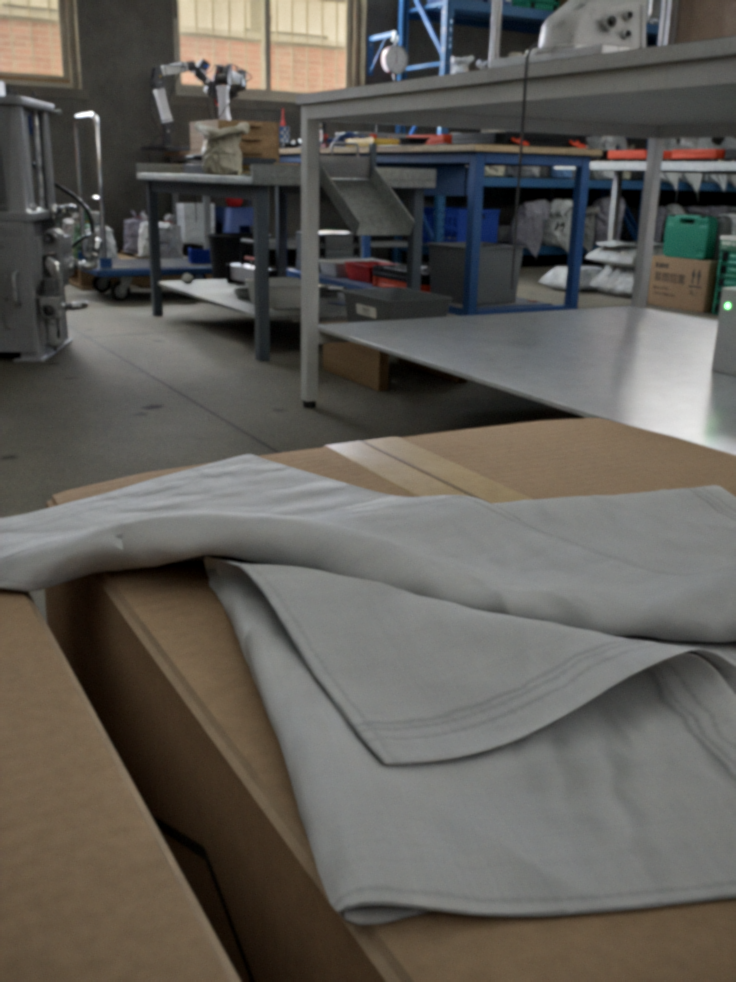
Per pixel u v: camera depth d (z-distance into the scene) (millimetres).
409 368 3323
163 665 293
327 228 6600
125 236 5998
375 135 4508
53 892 197
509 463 505
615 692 273
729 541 391
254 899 243
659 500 429
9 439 2341
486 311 3651
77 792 229
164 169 4255
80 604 391
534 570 350
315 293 2630
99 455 2228
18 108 3057
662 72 1454
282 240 4563
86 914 192
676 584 323
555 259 8012
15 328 3237
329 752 227
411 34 6892
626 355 2336
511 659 272
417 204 3509
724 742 250
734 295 2084
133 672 324
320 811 208
